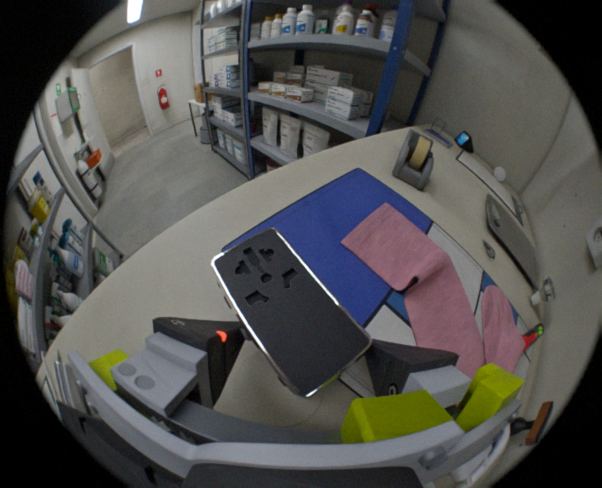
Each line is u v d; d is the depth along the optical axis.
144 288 0.128
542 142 0.222
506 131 0.373
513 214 0.314
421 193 0.254
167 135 2.232
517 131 0.321
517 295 0.162
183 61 1.619
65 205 0.588
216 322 0.080
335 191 0.221
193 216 0.182
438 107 0.583
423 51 0.415
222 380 0.060
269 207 0.199
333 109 0.634
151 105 1.839
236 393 0.097
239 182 1.561
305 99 0.726
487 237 0.224
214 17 0.472
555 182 0.182
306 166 0.251
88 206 1.027
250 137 1.172
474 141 0.544
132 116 2.235
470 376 0.100
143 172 1.613
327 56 0.762
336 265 0.163
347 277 0.158
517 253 0.192
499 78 0.232
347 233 0.185
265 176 0.230
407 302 0.146
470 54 0.257
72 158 0.636
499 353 0.106
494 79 0.258
